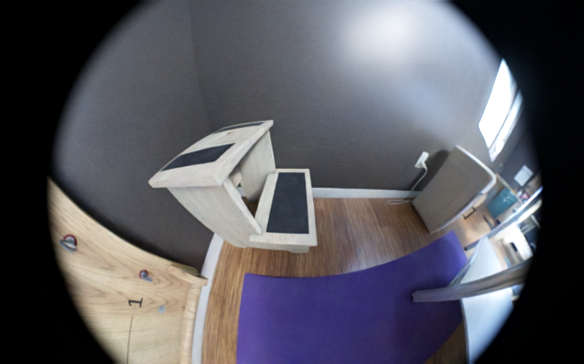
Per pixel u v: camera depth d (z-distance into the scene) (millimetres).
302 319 227
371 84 212
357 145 402
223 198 154
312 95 277
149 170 128
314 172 527
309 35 121
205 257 317
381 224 494
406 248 368
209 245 355
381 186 572
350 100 273
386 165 456
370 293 263
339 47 141
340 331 179
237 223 221
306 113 327
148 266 82
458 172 191
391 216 524
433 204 371
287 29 106
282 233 272
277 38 130
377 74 179
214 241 383
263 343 152
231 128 277
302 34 120
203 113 276
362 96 253
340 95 266
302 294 296
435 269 220
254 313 235
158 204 159
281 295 293
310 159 473
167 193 189
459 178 188
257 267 374
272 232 272
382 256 371
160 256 136
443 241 303
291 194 370
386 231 460
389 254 370
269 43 142
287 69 213
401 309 170
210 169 102
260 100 290
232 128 274
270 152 386
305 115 332
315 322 216
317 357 112
